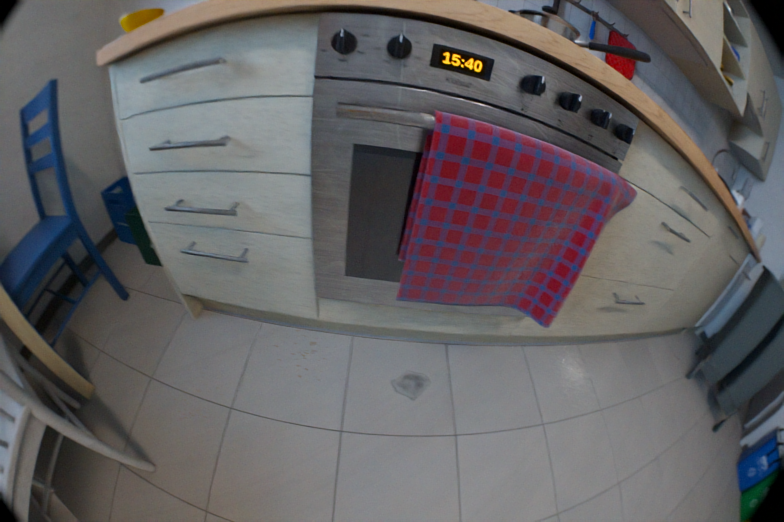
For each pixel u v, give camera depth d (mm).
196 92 322
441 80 312
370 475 527
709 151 612
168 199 465
